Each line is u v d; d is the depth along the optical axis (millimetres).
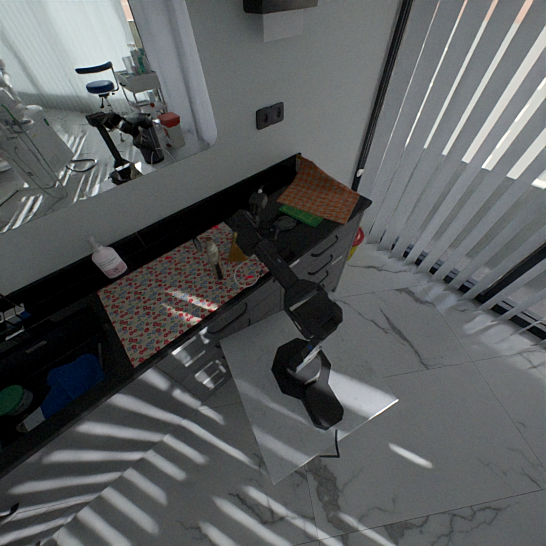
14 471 658
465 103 1261
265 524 1129
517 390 1447
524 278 1443
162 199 1023
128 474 1257
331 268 1505
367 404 799
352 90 1423
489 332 1676
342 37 1155
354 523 1123
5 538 821
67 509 1006
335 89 1325
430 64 1269
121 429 918
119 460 1067
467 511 1136
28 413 828
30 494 770
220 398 1468
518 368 1524
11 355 819
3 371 831
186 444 1330
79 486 959
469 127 1264
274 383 847
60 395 828
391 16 1287
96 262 891
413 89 1349
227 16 799
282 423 772
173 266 1002
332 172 1805
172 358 865
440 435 1321
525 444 1286
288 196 1284
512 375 1500
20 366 861
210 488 1214
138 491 1215
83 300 911
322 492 1192
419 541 1082
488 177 1295
